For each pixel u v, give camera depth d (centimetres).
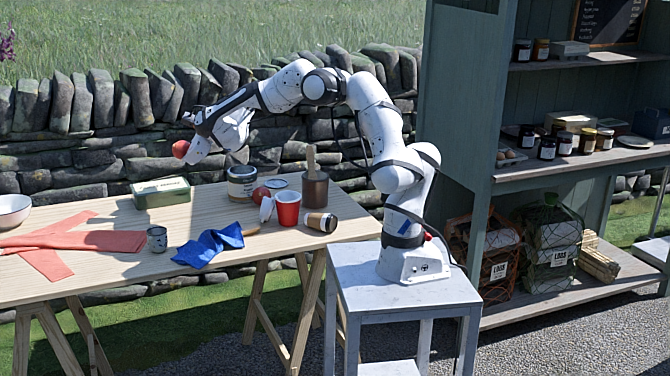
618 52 296.5
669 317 296.1
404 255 171.7
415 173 162.0
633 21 297.3
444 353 265.9
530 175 236.2
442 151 257.6
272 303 298.6
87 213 211.1
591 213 339.8
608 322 290.8
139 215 211.3
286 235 200.3
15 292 165.0
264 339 271.7
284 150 312.2
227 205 220.9
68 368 182.2
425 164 165.5
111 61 823.3
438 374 253.0
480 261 246.9
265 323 244.4
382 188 160.2
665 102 298.3
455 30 237.5
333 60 312.1
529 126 259.6
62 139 269.4
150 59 834.4
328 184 219.0
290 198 209.2
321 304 256.3
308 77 166.3
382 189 160.5
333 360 210.2
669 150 265.5
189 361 256.5
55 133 265.5
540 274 285.7
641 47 305.7
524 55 262.1
